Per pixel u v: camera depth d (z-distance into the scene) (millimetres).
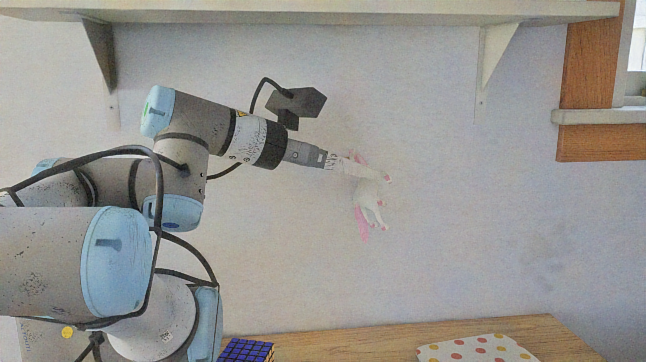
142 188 520
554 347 818
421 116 831
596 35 825
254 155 606
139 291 349
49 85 737
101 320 355
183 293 505
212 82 770
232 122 585
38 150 755
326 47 783
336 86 799
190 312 500
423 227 877
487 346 791
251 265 846
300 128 806
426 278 900
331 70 792
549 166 886
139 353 477
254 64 773
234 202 817
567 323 967
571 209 912
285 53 776
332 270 870
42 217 324
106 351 518
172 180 520
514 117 855
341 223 853
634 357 1010
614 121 841
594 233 930
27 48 721
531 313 950
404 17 660
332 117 809
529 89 848
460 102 835
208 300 537
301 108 589
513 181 882
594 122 836
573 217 916
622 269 958
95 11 584
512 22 711
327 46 783
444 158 853
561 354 798
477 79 827
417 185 857
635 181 918
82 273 305
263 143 603
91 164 531
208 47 757
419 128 835
